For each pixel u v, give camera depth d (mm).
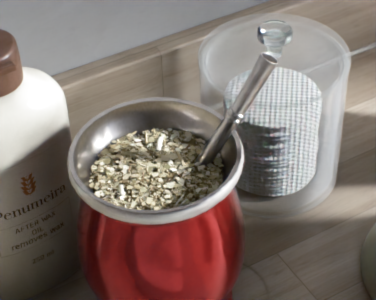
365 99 608
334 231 515
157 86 568
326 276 490
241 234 425
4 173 422
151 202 395
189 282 406
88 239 412
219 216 401
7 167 421
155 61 555
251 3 595
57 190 451
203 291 413
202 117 429
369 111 598
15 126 412
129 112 433
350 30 633
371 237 489
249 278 491
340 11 616
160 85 569
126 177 409
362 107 601
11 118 410
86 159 416
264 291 483
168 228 388
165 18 564
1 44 401
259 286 486
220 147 410
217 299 425
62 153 442
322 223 521
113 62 547
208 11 579
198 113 430
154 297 408
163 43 561
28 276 473
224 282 421
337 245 507
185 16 571
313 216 525
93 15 533
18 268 466
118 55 552
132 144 426
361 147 570
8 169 422
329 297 479
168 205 398
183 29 577
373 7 632
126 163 418
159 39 564
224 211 404
